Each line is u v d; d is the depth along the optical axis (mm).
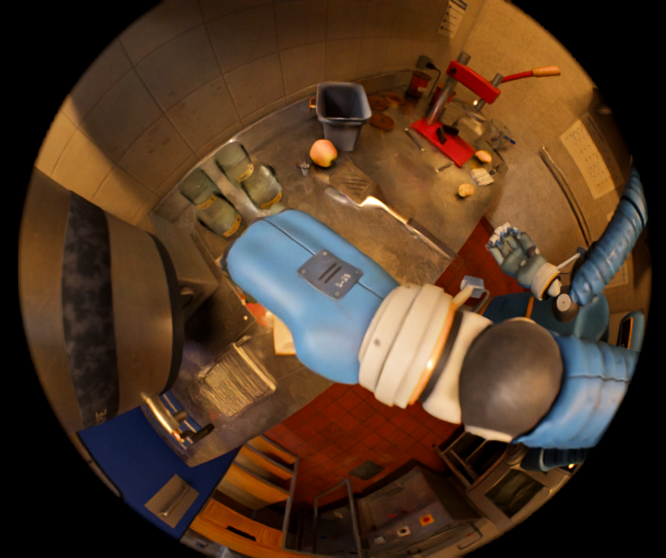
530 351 55
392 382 84
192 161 358
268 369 378
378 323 100
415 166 494
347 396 1155
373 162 488
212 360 353
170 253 268
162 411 142
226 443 322
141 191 283
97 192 163
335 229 444
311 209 451
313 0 118
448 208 473
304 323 117
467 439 905
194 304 356
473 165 519
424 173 491
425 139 524
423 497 569
